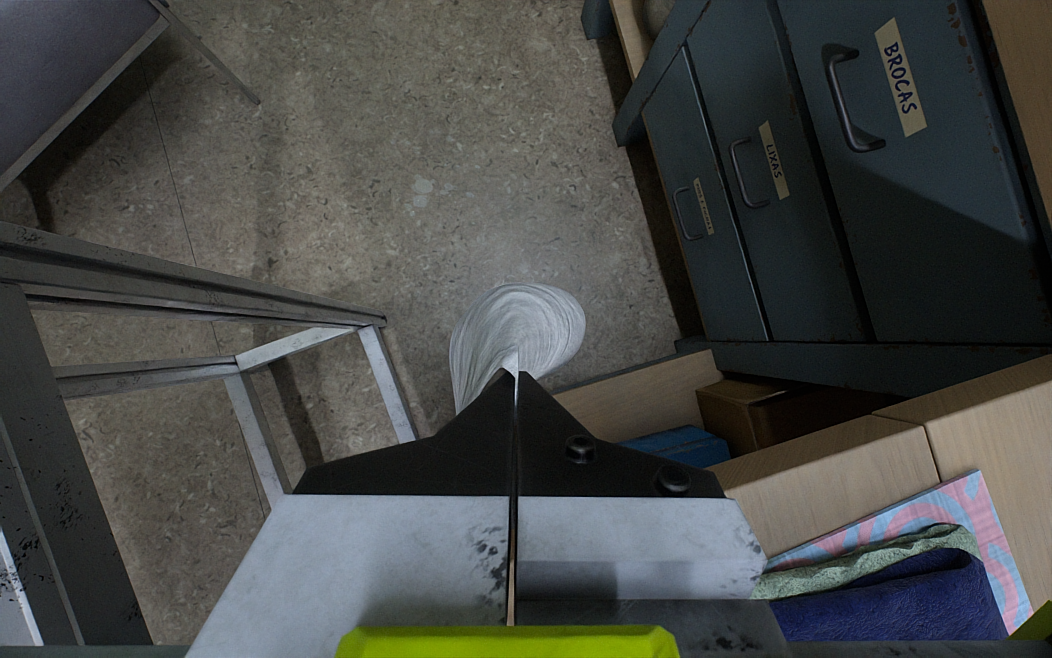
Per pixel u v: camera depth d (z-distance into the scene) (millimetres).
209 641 52
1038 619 71
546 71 1154
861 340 552
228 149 1077
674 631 64
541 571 64
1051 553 262
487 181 1129
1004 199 366
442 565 61
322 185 1093
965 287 415
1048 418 266
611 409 933
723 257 809
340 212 1094
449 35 1136
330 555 61
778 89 571
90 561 237
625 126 1075
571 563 63
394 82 1119
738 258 763
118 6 720
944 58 380
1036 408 265
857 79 463
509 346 133
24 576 205
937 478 258
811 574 225
